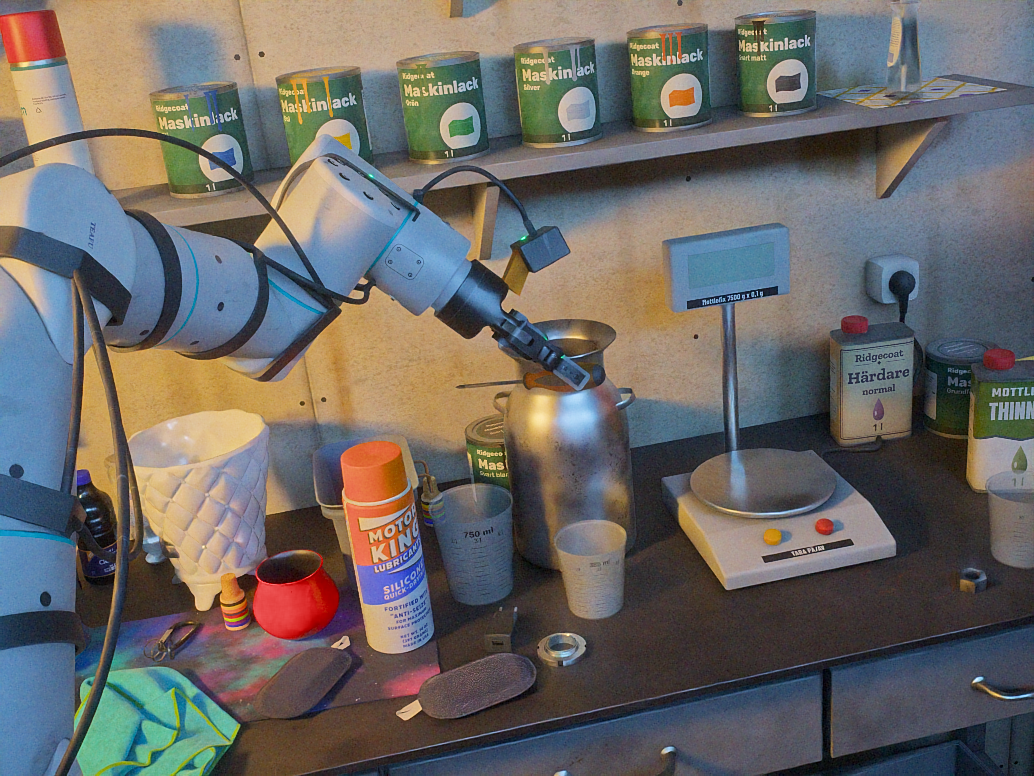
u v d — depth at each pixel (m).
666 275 1.531
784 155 1.718
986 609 1.332
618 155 1.460
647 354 1.786
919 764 1.967
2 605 0.609
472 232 1.662
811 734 1.355
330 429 1.723
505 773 1.284
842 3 1.656
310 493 1.753
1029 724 2.225
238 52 1.514
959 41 1.712
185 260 0.906
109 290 0.708
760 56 1.516
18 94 1.329
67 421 0.676
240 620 1.447
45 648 0.621
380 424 1.737
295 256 1.049
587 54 1.468
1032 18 1.723
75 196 0.704
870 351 1.705
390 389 1.720
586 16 1.589
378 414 1.730
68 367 0.685
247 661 1.384
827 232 1.776
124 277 0.730
